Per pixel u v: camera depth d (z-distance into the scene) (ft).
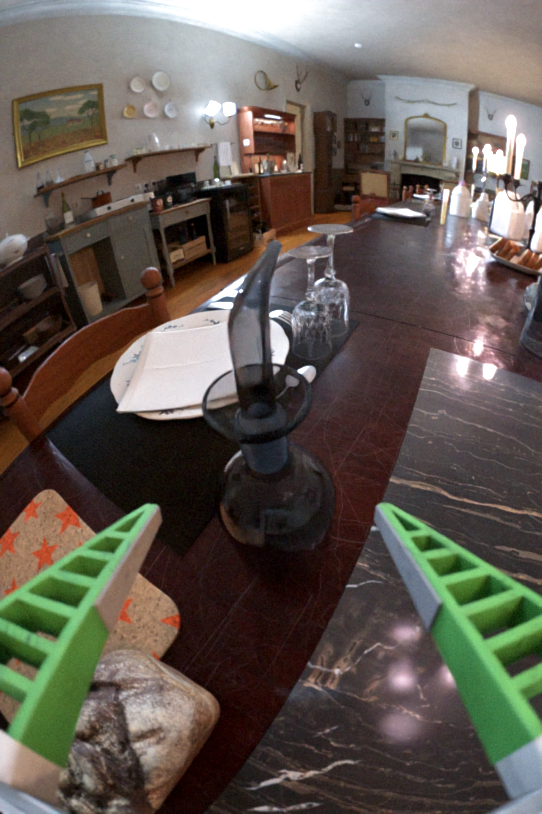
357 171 20.485
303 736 0.434
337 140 17.591
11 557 0.689
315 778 0.339
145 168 7.335
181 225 9.821
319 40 7.933
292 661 0.592
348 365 1.442
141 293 8.081
